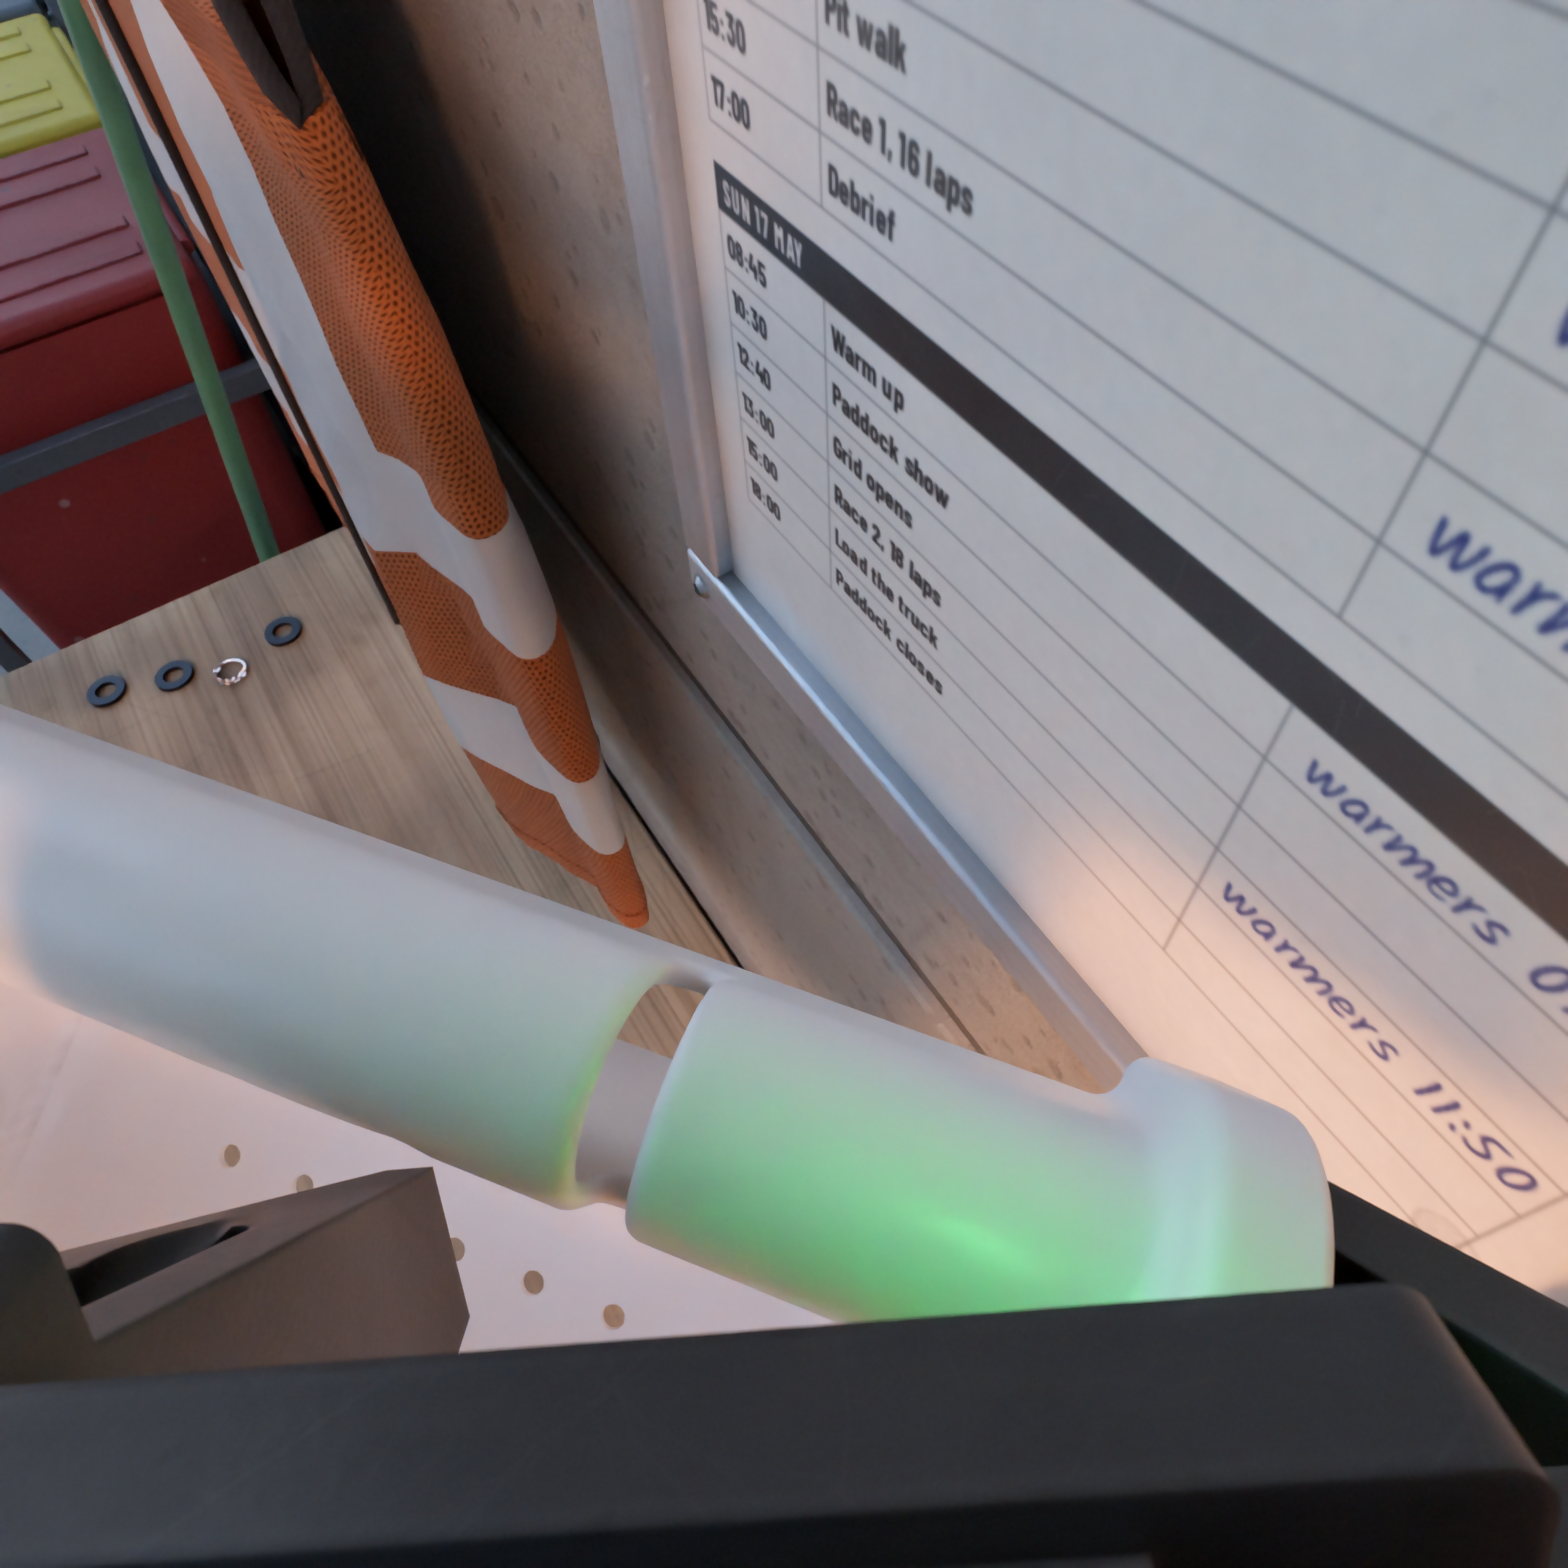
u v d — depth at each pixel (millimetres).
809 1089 73
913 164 140
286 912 78
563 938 80
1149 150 108
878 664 227
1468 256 87
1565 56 75
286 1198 84
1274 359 107
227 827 84
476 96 293
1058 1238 68
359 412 346
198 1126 295
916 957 322
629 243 251
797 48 150
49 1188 296
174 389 1281
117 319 1219
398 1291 84
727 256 197
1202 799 152
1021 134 122
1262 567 122
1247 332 108
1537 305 84
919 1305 69
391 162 411
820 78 148
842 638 237
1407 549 104
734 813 439
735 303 204
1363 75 87
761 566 258
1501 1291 69
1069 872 197
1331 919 140
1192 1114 73
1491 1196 139
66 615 1429
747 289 197
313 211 278
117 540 1396
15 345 1188
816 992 468
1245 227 103
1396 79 85
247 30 255
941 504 174
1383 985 138
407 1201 87
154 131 499
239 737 702
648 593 389
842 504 205
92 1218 293
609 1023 75
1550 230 81
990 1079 77
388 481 366
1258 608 125
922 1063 76
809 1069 74
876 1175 70
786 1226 70
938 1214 69
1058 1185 70
